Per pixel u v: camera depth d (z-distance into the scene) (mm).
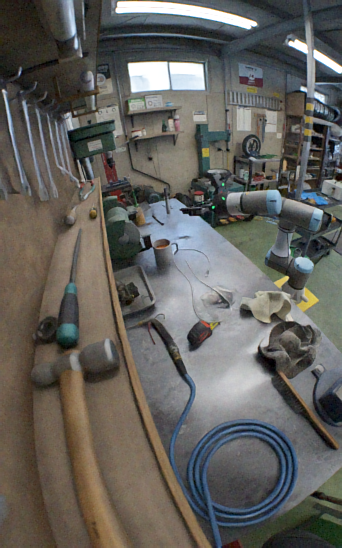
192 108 2159
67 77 332
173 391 429
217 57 1716
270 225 2640
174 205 1304
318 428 282
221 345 515
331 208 3065
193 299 652
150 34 1165
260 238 2396
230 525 163
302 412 335
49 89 366
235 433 326
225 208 497
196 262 805
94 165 2193
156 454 102
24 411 117
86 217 465
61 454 100
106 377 160
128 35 1113
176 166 2646
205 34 1271
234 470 267
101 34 994
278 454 269
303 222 435
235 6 715
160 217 1174
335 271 1791
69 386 133
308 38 532
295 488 202
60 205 478
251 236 2448
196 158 2673
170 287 710
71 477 86
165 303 654
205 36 1291
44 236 320
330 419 289
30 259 244
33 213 287
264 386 408
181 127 2295
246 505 199
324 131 2645
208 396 410
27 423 111
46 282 277
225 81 1969
